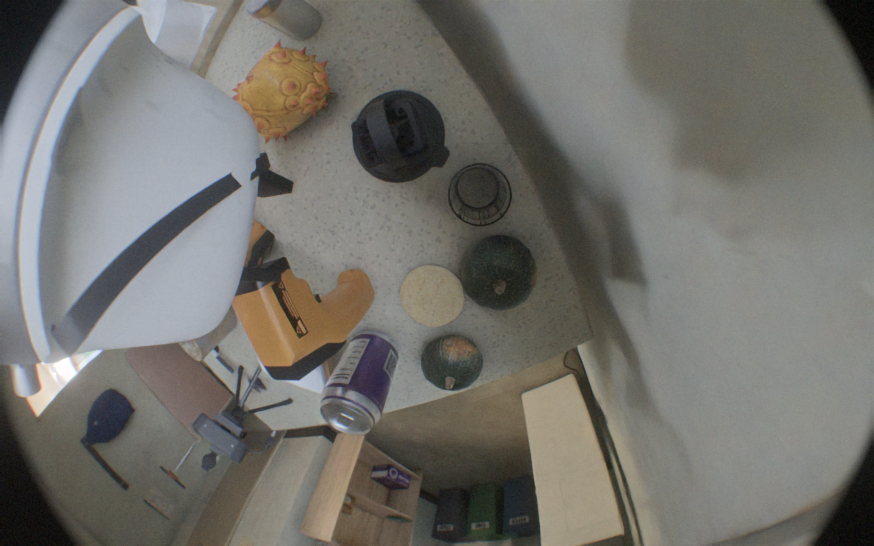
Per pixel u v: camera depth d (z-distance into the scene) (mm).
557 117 149
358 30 184
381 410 234
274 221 273
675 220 82
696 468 94
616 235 158
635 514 537
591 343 535
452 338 288
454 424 1526
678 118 52
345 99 215
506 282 225
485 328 304
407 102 190
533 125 209
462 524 1660
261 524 903
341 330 208
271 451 1644
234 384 438
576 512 622
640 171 92
